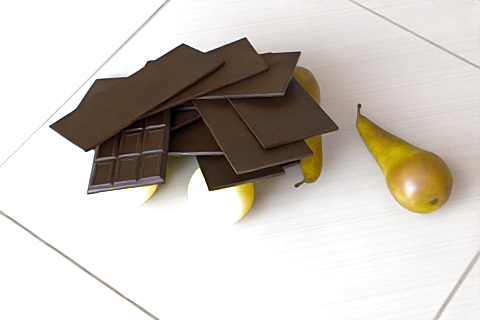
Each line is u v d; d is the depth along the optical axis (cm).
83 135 95.8
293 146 90.7
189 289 96.5
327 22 115.0
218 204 95.6
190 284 96.8
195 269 97.6
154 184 90.4
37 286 96.3
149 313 95.2
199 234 99.7
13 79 109.6
